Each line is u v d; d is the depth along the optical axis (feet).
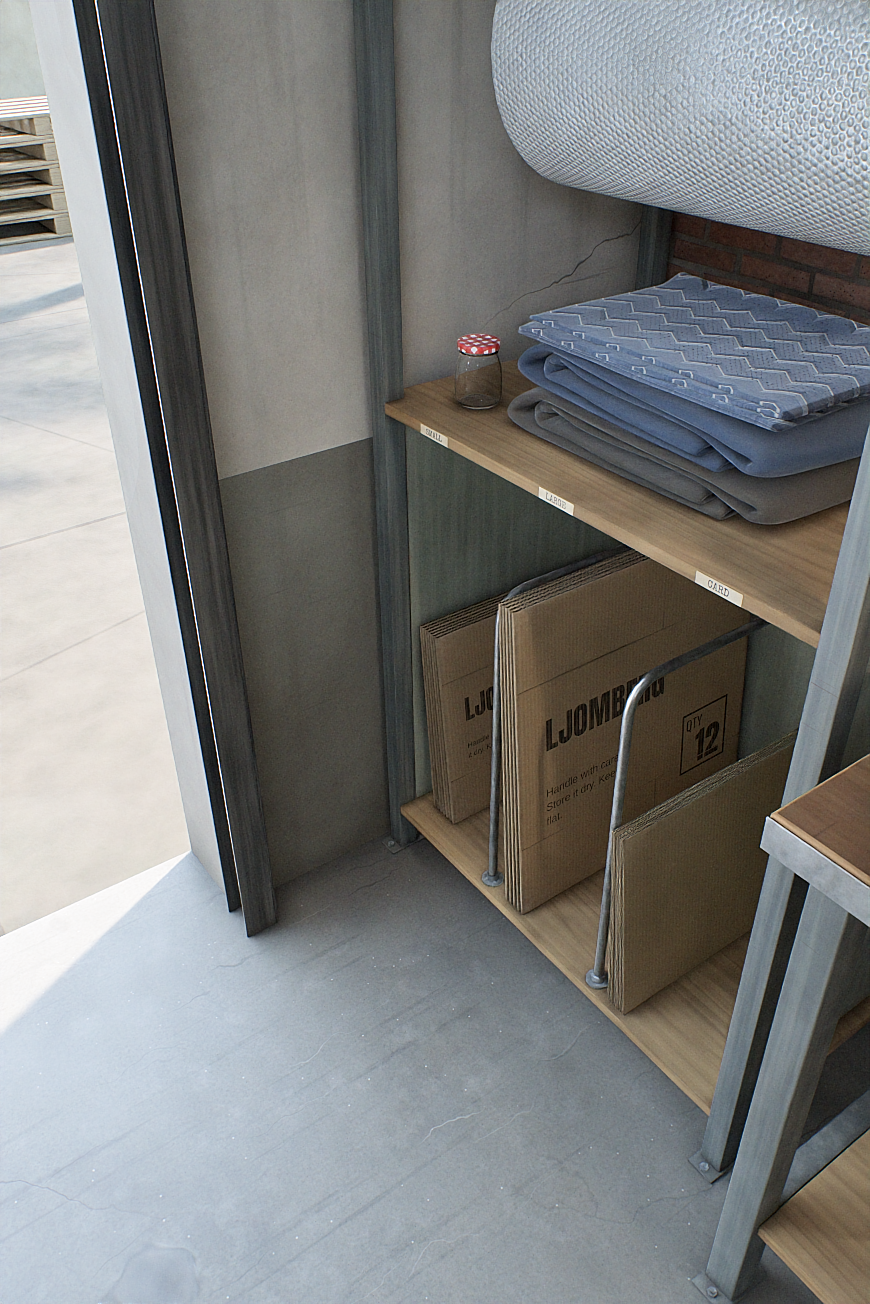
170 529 5.356
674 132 3.963
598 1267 5.044
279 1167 5.470
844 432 4.322
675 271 6.367
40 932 6.779
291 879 7.137
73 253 21.313
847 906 3.181
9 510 11.781
